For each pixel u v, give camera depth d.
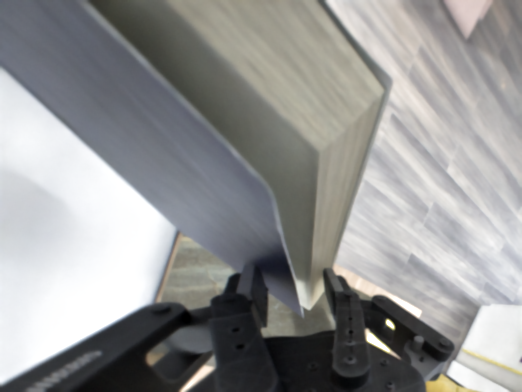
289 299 0.140
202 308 0.076
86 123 0.062
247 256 0.097
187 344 0.071
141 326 0.058
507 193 1.452
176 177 0.058
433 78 1.055
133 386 0.054
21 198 0.156
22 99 0.140
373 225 1.122
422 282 1.349
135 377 0.054
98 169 0.191
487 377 1.325
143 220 0.249
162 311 0.063
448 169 1.219
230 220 0.064
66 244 0.191
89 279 0.219
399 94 1.009
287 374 0.058
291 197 0.053
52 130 0.157
